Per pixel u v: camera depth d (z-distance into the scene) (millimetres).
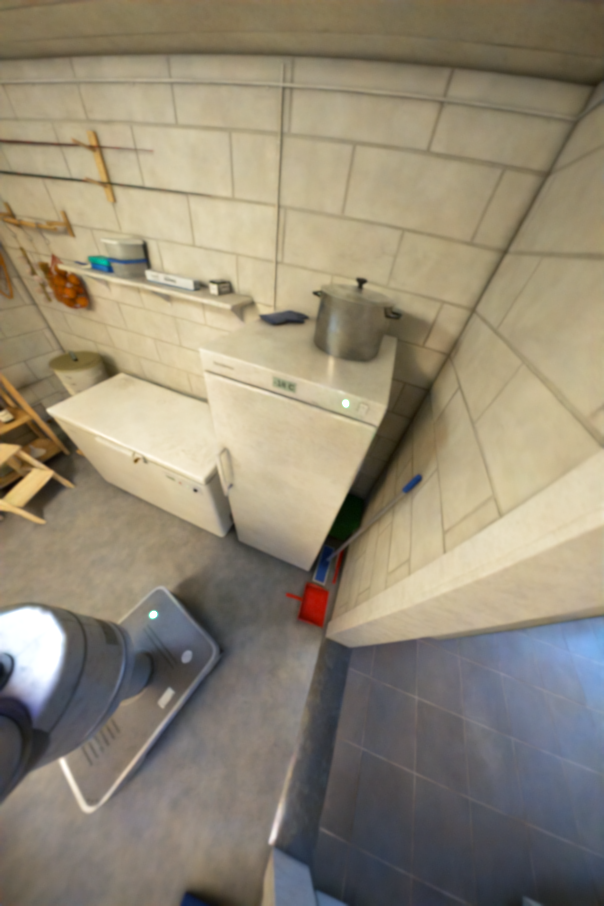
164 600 1244
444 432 808
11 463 1661
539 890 849
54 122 938
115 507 1845
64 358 1664
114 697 651
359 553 1437
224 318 1305
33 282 1635
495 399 565
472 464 568
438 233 791
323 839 899
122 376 1765
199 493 1344
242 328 841
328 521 1064
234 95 728
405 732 1171
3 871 736
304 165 791
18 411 1797
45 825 821
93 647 591
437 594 498
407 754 1112
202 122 797
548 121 562
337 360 752
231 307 1039
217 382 738
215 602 1496
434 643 1488
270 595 1575
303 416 707
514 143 608
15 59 834
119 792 911
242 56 666
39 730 428
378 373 727
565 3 362
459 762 1108
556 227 514
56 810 850
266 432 812
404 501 974
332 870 846
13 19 623
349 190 796
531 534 325
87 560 1542
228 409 803
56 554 1533
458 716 1238
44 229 1310
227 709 1151
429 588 534
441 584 496
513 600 408
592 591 319
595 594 321
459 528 528
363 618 898
